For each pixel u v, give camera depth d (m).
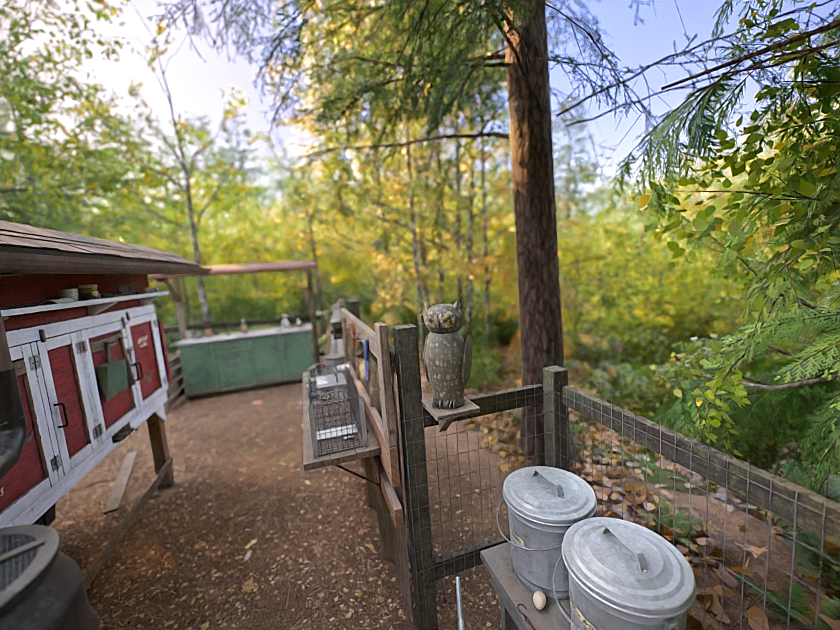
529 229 2.823
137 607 1.906
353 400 2.048
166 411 4.753
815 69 1.293
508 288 16.766
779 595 1.813
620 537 1.066
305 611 1.820
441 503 2.573
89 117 5.663
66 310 1.892
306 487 2.886
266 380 5.479
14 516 1.423
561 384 1.749
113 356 2.293
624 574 0.986
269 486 2.935
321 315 6.066
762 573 1.893
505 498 1.389
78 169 5.575
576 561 1.057
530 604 1.289
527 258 2.872
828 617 1.594
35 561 0.768
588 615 1.018
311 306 6.090
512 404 1.676
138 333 2.664
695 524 2.140
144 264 1.881
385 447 1.589
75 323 1.926
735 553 2.117
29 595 0.724
